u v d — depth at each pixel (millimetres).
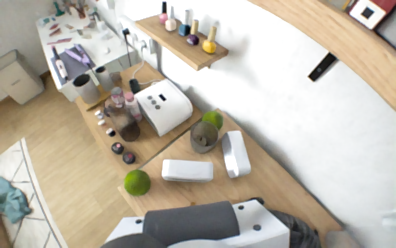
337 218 407
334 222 392
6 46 1023
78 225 925
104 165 1194
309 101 310
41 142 1183
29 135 1190
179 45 381
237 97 491
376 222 283
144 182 348
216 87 541
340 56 92
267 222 95
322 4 81
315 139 348
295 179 488
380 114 198
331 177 359
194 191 413
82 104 613
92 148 1248
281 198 426
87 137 1290
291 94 338
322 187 404
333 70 234
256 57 354
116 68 840
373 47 71
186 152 468
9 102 1323
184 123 631
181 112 572
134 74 735
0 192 819
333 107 271
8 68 999
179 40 393
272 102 397
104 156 1232
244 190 429
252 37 328
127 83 701
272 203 416
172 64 666
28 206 891
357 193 307
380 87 79
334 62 225
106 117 598
